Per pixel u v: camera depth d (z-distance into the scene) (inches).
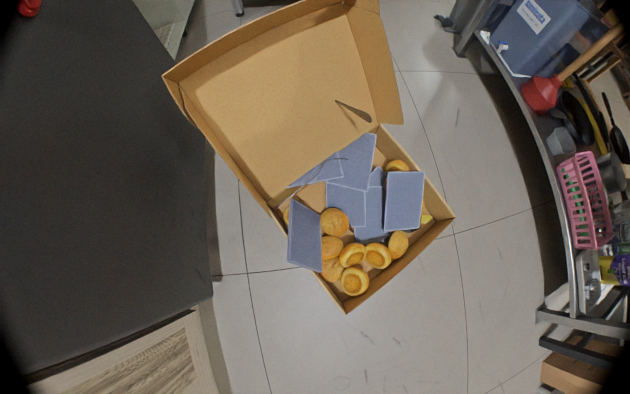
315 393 17.24
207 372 13.89
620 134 20.25
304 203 22.46
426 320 19.08
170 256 12.52
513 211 21.77
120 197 8.91
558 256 19.76
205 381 13.07
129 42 9.13
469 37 24.39
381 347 18.53
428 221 21.75
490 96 26.36
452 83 26.74
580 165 16.76
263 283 20.48
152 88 12.12
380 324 19.21
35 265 3.61
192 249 15.57
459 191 22.59
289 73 14.17
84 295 5.44
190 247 15.34
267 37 12.17
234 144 14.88
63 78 5.04
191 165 17.57
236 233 21.79
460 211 21.99
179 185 15.24
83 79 6.21
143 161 11.16
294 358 18.40
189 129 17.69
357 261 19.46
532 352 16.47
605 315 11.34
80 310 5.00
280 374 17.89
